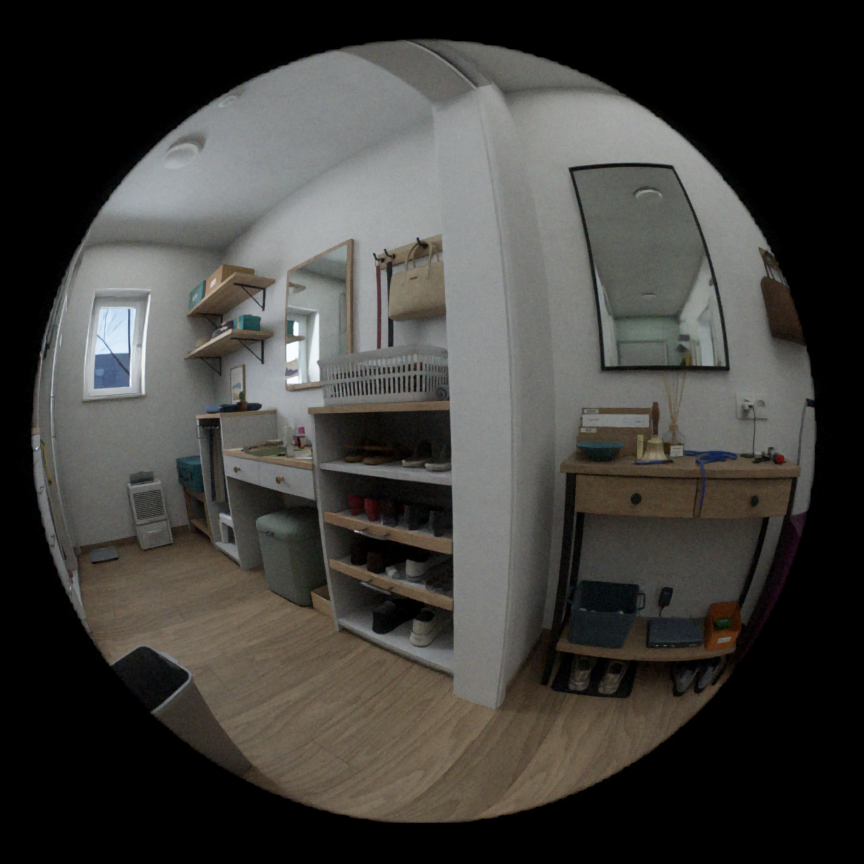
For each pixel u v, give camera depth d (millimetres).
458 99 720
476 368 809
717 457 716
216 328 2611
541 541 1055
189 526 2445
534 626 1099
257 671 989
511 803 388
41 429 916
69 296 1250
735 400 770
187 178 1328
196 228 2017
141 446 2104
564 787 400
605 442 928
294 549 1481
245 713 741
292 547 1479
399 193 1416
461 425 845
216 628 1216
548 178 1026
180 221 1820
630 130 755
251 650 1114
